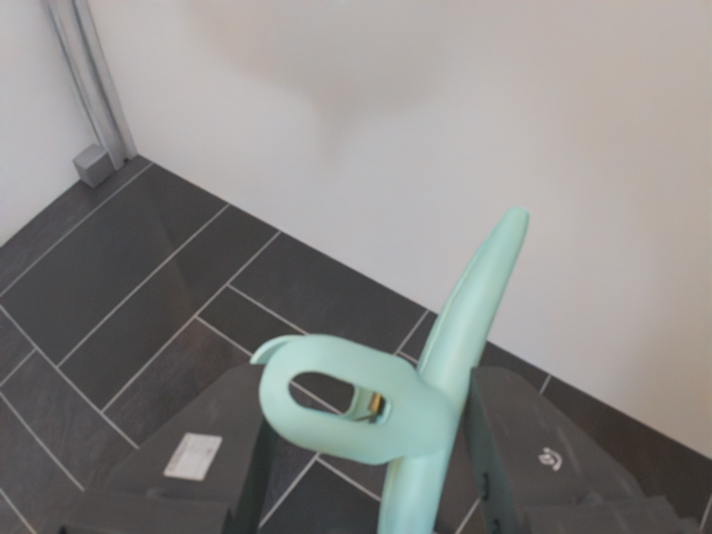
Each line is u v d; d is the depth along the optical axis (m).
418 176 0.429
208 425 0.145
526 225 0.198
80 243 0.623
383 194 0.471
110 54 0.588
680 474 0.421
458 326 0.181
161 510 0.105
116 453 0.460
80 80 0.589
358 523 0.420
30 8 0.517
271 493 0.438
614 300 0.386
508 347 0.509
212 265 0.594
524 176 0.365
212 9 0.434
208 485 0.122
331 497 0.435
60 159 0.656
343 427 0.153
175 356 0.524
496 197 0.394
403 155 0.424
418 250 0.494
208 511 0.106
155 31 0.504
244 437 0.141
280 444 0.466
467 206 0.419
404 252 0.509
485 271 0.187
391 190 0.461
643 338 0.391
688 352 0.369
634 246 0.343
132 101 0.632
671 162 0.286
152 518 0.102
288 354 0.152
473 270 0.192
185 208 0.651
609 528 0.099
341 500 0.433
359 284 0.570
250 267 0.590
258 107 0.492
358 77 0.395
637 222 0.330
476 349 0.179
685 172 0.284
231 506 0.116
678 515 0.398
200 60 0.494
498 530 0.126
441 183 0.419
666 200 0.305
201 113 0.557
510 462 0.131
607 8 0.250
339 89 0.415
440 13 0.317
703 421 0.403
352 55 0.383
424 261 0.499
